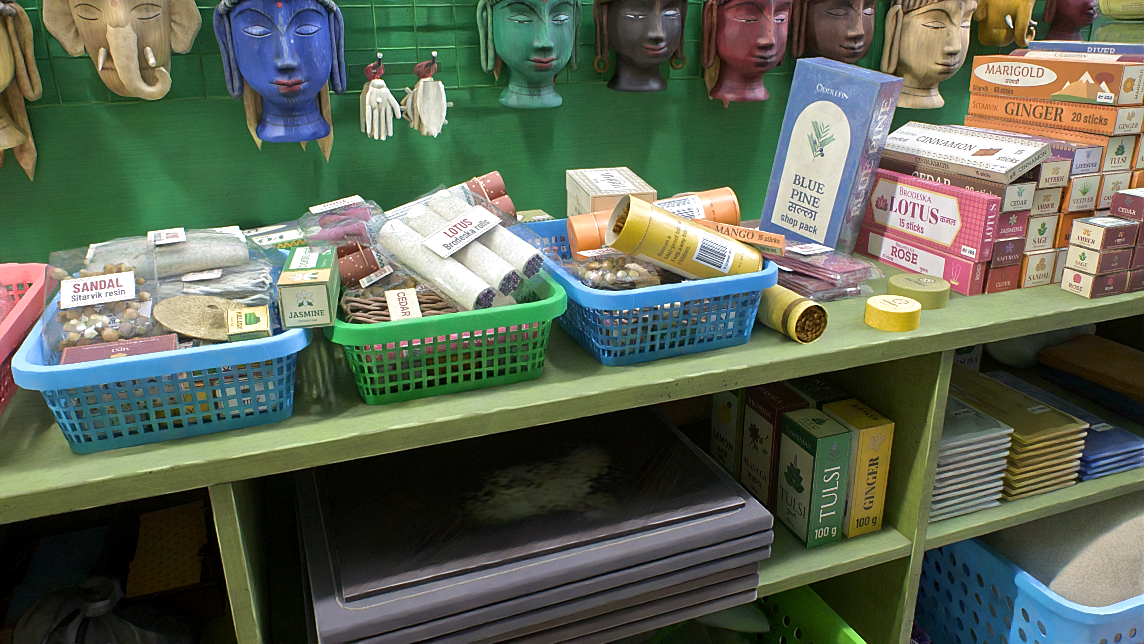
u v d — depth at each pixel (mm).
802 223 1142
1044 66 1089
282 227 1046
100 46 907
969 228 1002
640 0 1093
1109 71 1007
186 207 1054
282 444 688
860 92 1035
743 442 1116
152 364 648
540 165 1203
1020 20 1328
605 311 866
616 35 1118
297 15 938
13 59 888
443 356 761
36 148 976
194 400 687
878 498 1020
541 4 1024
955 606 1280
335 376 816
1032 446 1073
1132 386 1297
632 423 1065
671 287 796
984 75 1181
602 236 913
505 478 942
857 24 1205
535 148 1192
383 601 759
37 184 988
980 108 1195
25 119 941
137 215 1037
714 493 908
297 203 1100
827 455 966
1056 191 1019
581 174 1030
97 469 653
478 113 1147
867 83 1026
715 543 866
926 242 1072
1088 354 1412
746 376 833
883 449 996
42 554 995
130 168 1017
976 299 1008
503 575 792
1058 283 1063
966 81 1427
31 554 1003
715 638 1114
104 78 936
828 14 1207
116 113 994
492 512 878
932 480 987
